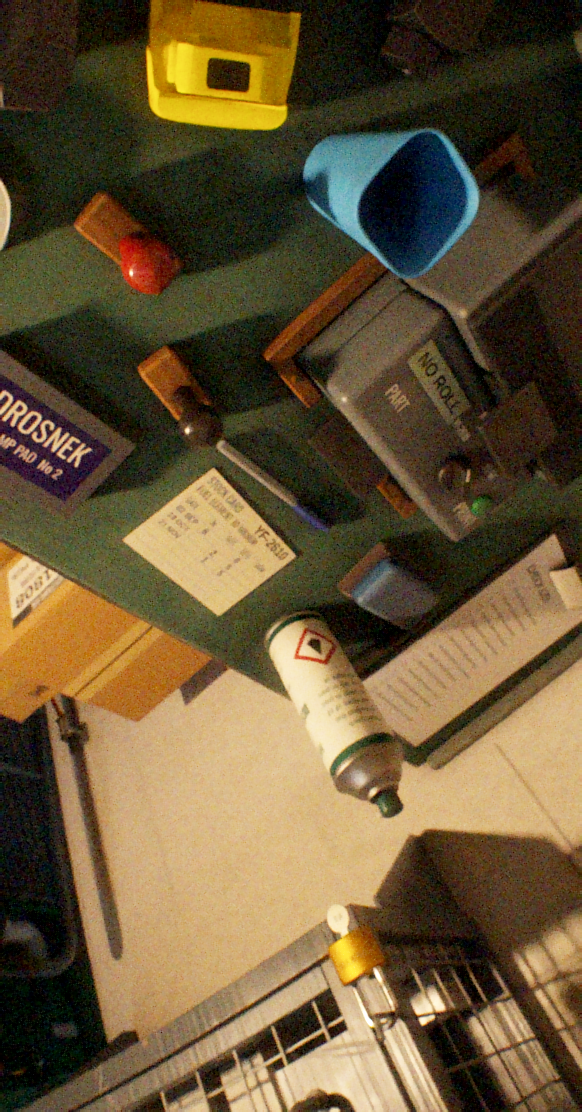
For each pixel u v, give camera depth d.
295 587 0.604
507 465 0.438
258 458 0.499
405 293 0.411
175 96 0.311
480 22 0.326
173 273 0.325
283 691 0.696
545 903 0.762
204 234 0.385
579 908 0.738
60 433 0.408
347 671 0.570
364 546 0.607
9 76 0.201
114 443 0.428
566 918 0.740
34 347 0.385
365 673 0.732
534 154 0.433
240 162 0.367
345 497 0.560
